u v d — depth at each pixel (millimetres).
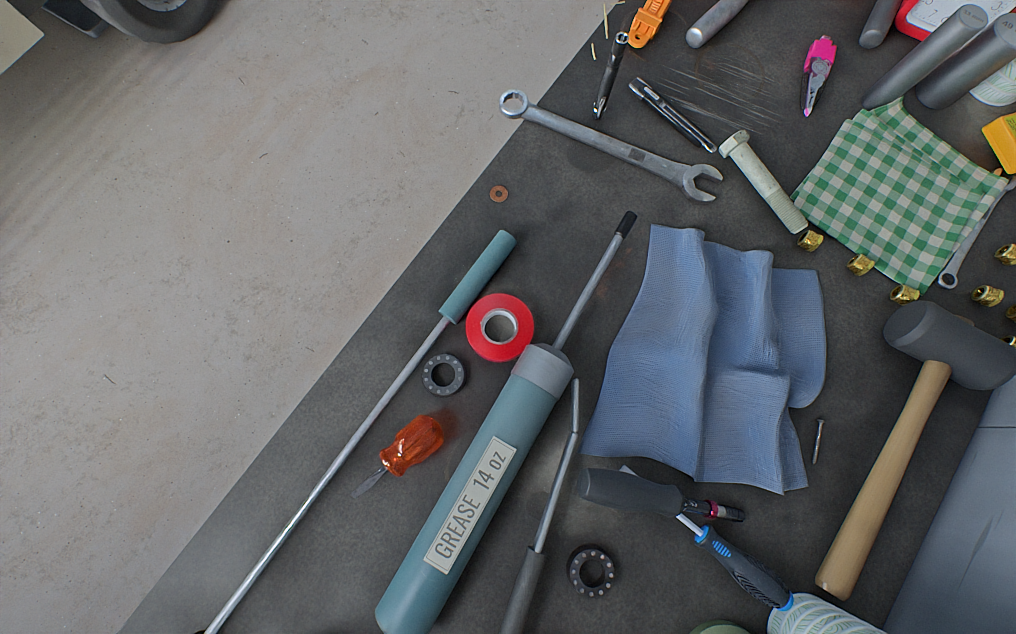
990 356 477
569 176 576
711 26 595
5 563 1292
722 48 620
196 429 1376
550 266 551
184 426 1377
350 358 524
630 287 547
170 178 1546
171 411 1386
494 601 474
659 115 594
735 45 620
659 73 610
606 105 599
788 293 547
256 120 1597
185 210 1523
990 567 441
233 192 1539
